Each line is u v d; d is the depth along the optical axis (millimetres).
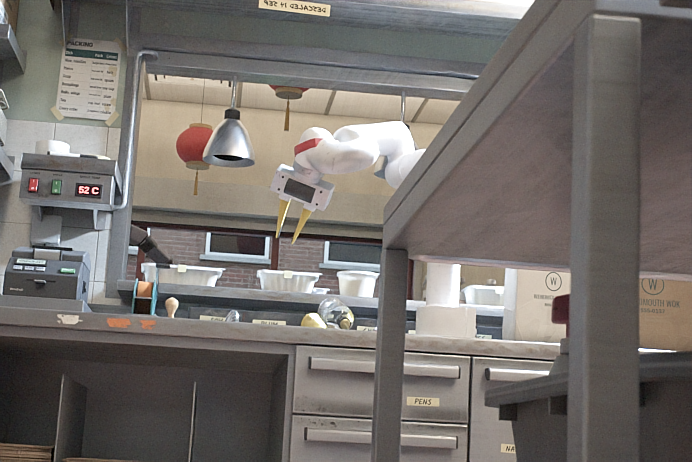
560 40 654
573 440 572
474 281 8122
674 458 685
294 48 3558
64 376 2692
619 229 579
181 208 7808
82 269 2897
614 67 595
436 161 1012
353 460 2660
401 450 2678
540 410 946
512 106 762
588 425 559
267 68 3565
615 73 594
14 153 3405
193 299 3304
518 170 922
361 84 3606
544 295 2822
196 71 3570
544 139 832
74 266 2875
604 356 566
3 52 3387
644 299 2923
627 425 561
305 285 3310
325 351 2700
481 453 2696
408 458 2676
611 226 579
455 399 2713
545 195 1000
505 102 774
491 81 818
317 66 3584
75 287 2834
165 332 2665
